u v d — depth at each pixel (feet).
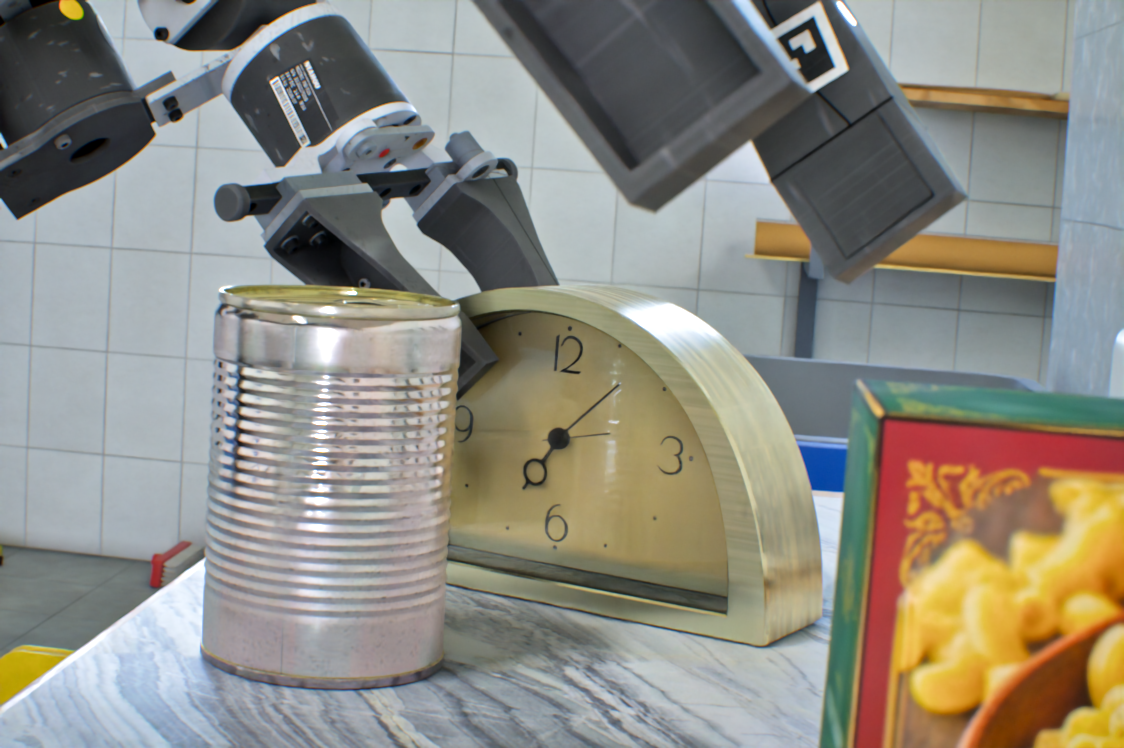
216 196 2.120
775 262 14.271
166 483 14.977
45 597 13.612
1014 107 12.679
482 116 14.404
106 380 14.947
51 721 1.626
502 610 2.161
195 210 14.726
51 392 15.010
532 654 1.978
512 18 0.764
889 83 1.053
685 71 0.780
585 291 2.205
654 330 2.128
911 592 0.723
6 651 12.112
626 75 0.791
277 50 2.317
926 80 14.006
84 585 14.074
